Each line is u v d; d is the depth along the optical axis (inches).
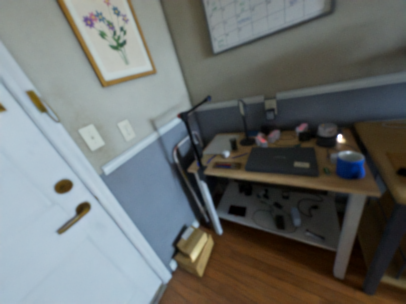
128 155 34.97
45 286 24.33
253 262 44.30
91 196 29.45
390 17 26.59
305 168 28.67
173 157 47.53
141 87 38.34
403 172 21.05
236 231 53.49
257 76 41.08
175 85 48.71
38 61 23.27
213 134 58.27
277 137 40.56
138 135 37.77
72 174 26.95
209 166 40.05
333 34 30.74
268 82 40.57
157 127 42.76
